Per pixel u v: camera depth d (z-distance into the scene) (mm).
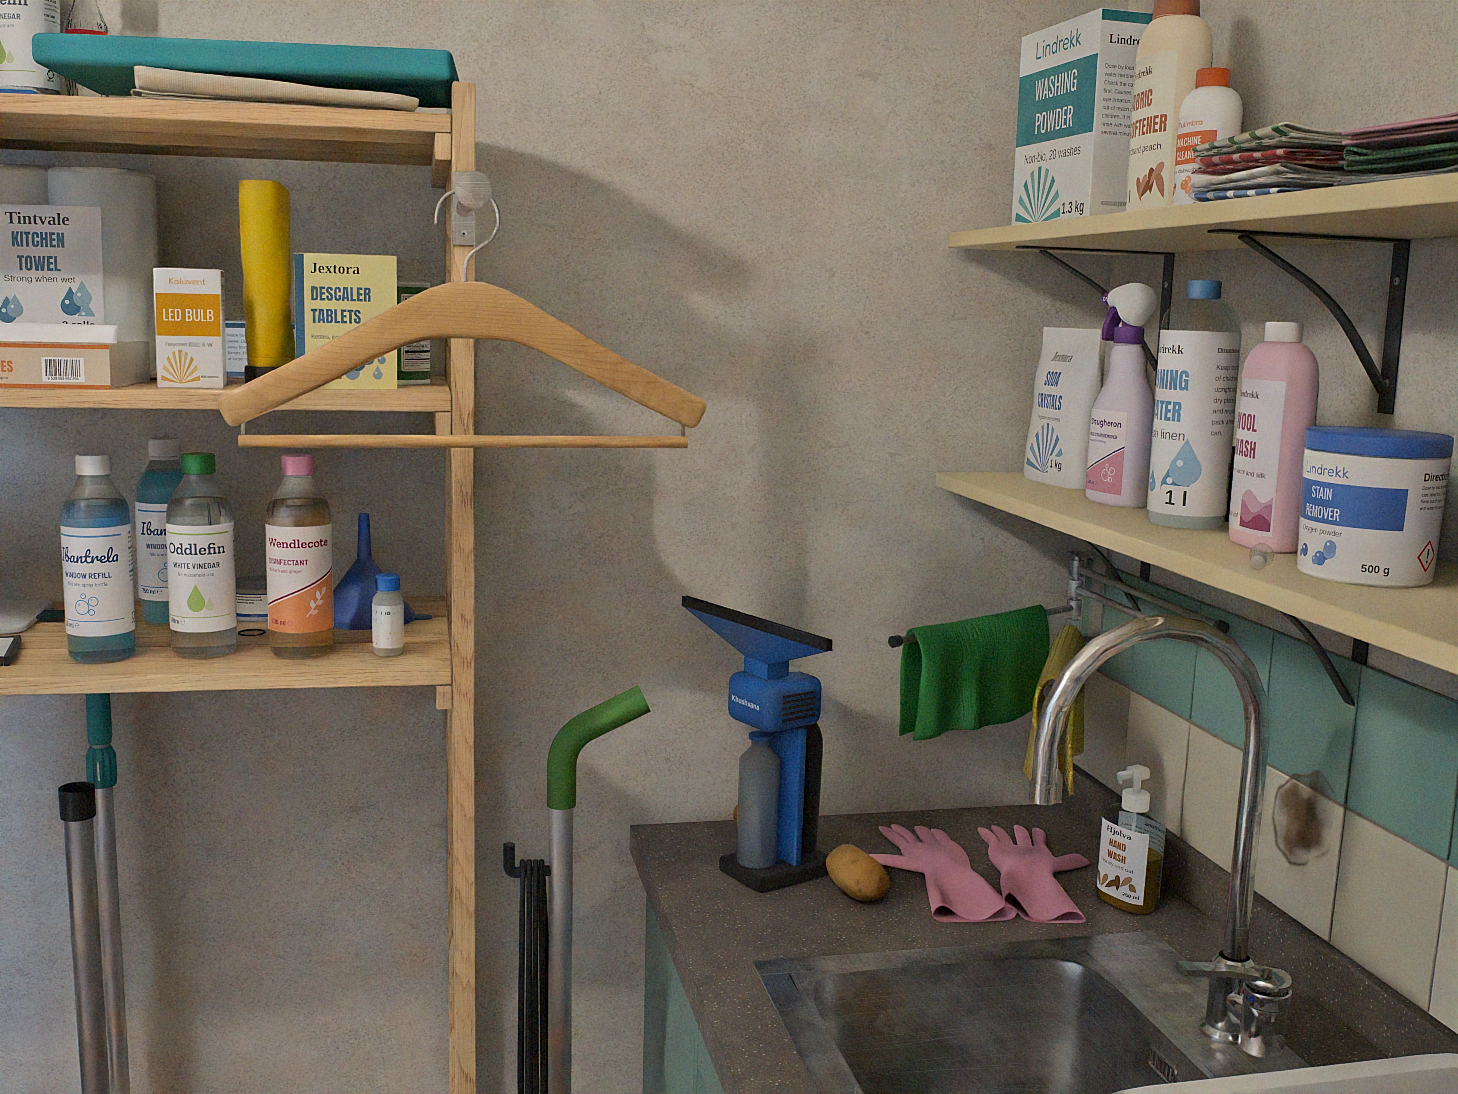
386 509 1782
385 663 1444
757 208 1818
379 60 1360
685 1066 1635
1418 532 1145
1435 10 1302
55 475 1691
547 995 1690
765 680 1683
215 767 1791
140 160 1652
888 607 1950
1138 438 1584
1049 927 1629
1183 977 1504
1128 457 1589
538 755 1879
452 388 1384
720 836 1885
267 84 1345
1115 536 1417
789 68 1796
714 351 1837
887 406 1900
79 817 1589
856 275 1860
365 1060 1900
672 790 1928
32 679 1348
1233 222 1215
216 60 1339
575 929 1932
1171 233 1397
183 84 1328
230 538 1438
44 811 1755
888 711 1976
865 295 1868
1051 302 1925
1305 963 1480
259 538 1755
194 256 1683
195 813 1796
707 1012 1410
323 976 1868
